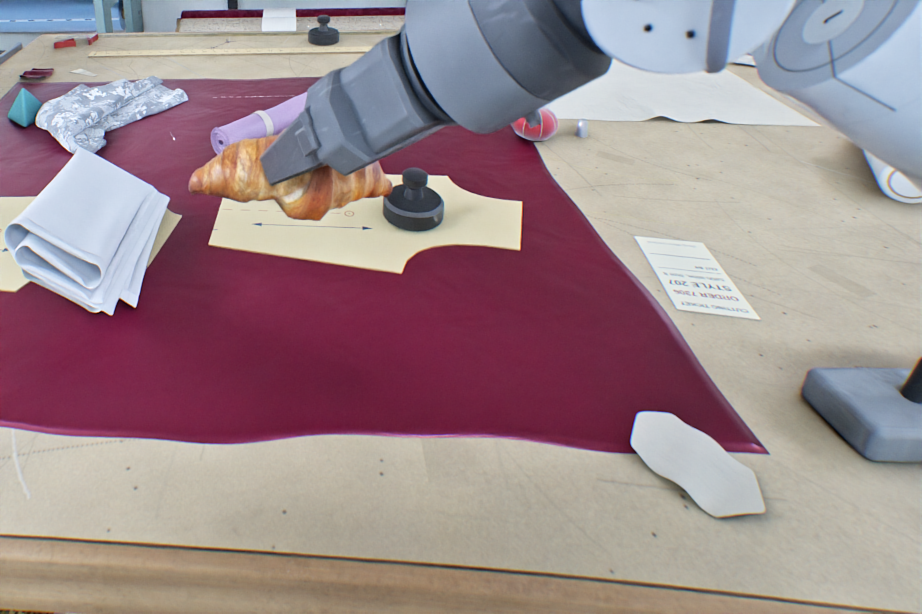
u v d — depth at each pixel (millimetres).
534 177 837
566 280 644
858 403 466
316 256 697
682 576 391
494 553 405
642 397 509
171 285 664
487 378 532
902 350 549
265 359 563
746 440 472
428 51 320
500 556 403
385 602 397
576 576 392
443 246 706
